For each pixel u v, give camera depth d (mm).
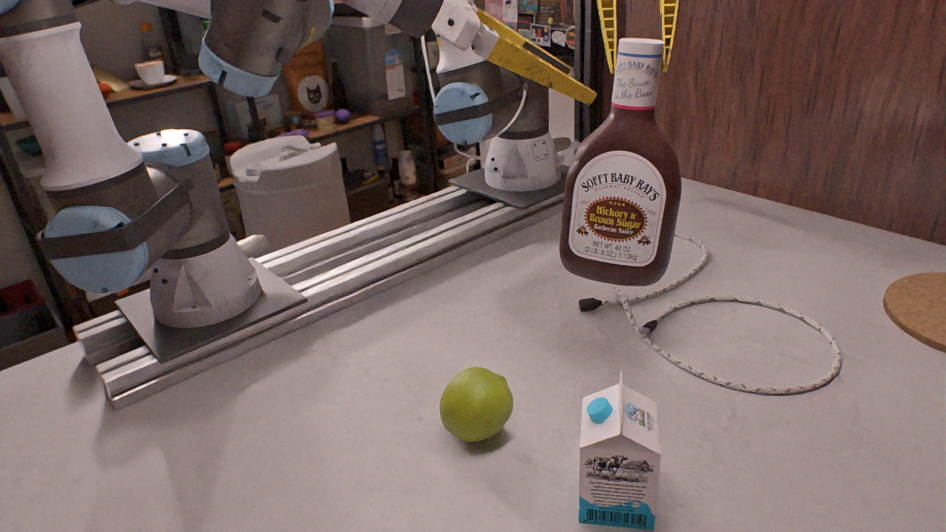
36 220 2060
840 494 546
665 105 1165
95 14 2327
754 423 627
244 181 2078
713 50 1060
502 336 788
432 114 3161
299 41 566
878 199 947
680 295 840
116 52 2409
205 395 728
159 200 641
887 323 753
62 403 734
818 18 923
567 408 666
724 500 550
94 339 784
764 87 1017
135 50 2449
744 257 915
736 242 956
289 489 597
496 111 925
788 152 1025
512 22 1955
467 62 901
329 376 743
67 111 565
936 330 718
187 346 733
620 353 741
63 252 600
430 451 626
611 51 622
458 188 1117
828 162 983
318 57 2824
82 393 747
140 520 576
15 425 705
